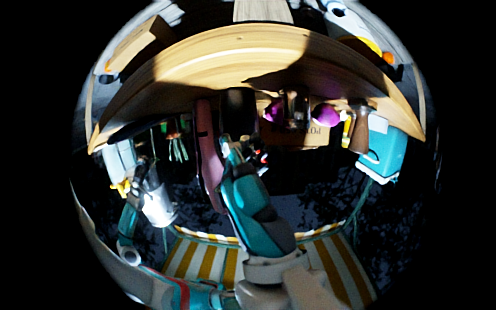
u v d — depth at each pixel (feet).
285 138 1.064
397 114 0.214
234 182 0.216
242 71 0.245
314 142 1.065
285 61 0.182
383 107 0.261
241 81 0.335
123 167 1.010
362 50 0.379
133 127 0.391
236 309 0.219
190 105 0.652
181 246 3.400
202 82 0.281
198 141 0.612
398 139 0.645
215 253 3.485
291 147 1.090
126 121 0.341
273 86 0.413
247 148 0.374
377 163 1.053
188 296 0.201
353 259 1.932
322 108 0.666
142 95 0.182
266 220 0.176
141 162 0.671
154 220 1.273
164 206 1.452
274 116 0.684
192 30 0.704
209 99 0.588
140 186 0.667
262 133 1.053
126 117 0.277
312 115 0.762
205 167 0.606
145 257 7.655
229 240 3.998
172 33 0.524
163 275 0.262
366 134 0.359
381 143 0.975
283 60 0.178
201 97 0.492
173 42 0.692
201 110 0.505
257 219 0.179
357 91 0.246
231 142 0.264
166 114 0.740
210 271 2.512
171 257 2.565
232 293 0.507
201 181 0.715
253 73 0.265
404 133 0.583
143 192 0.667
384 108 0.266
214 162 0.629
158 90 0.213
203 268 2.568
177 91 0.293
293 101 0.398
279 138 1.066
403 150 0.706
